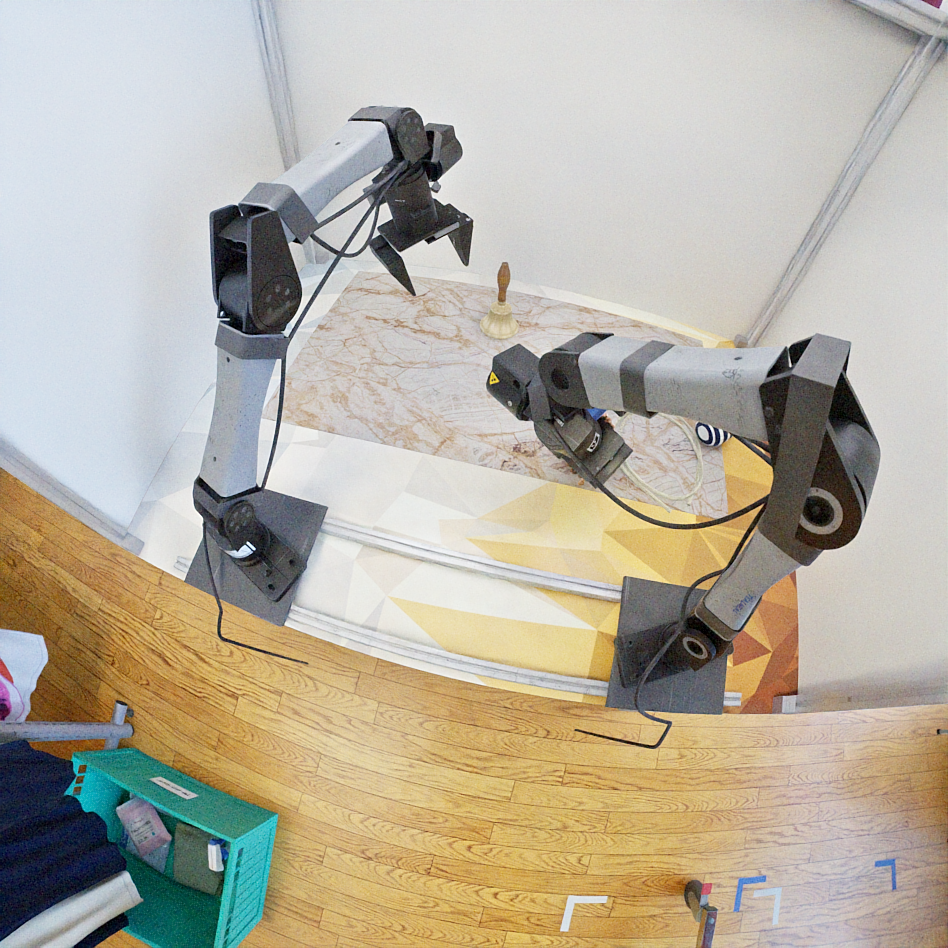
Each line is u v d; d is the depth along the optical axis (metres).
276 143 0.659
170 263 0.536
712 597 0.351
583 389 0.359
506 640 0.534
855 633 0.395
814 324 0.607
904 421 0.373
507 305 0.790
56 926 0.304
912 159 0.312
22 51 0.180
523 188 0.724
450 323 0.841
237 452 0.412
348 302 0.877
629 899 0.769
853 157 0.410
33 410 0.355
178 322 0.606
